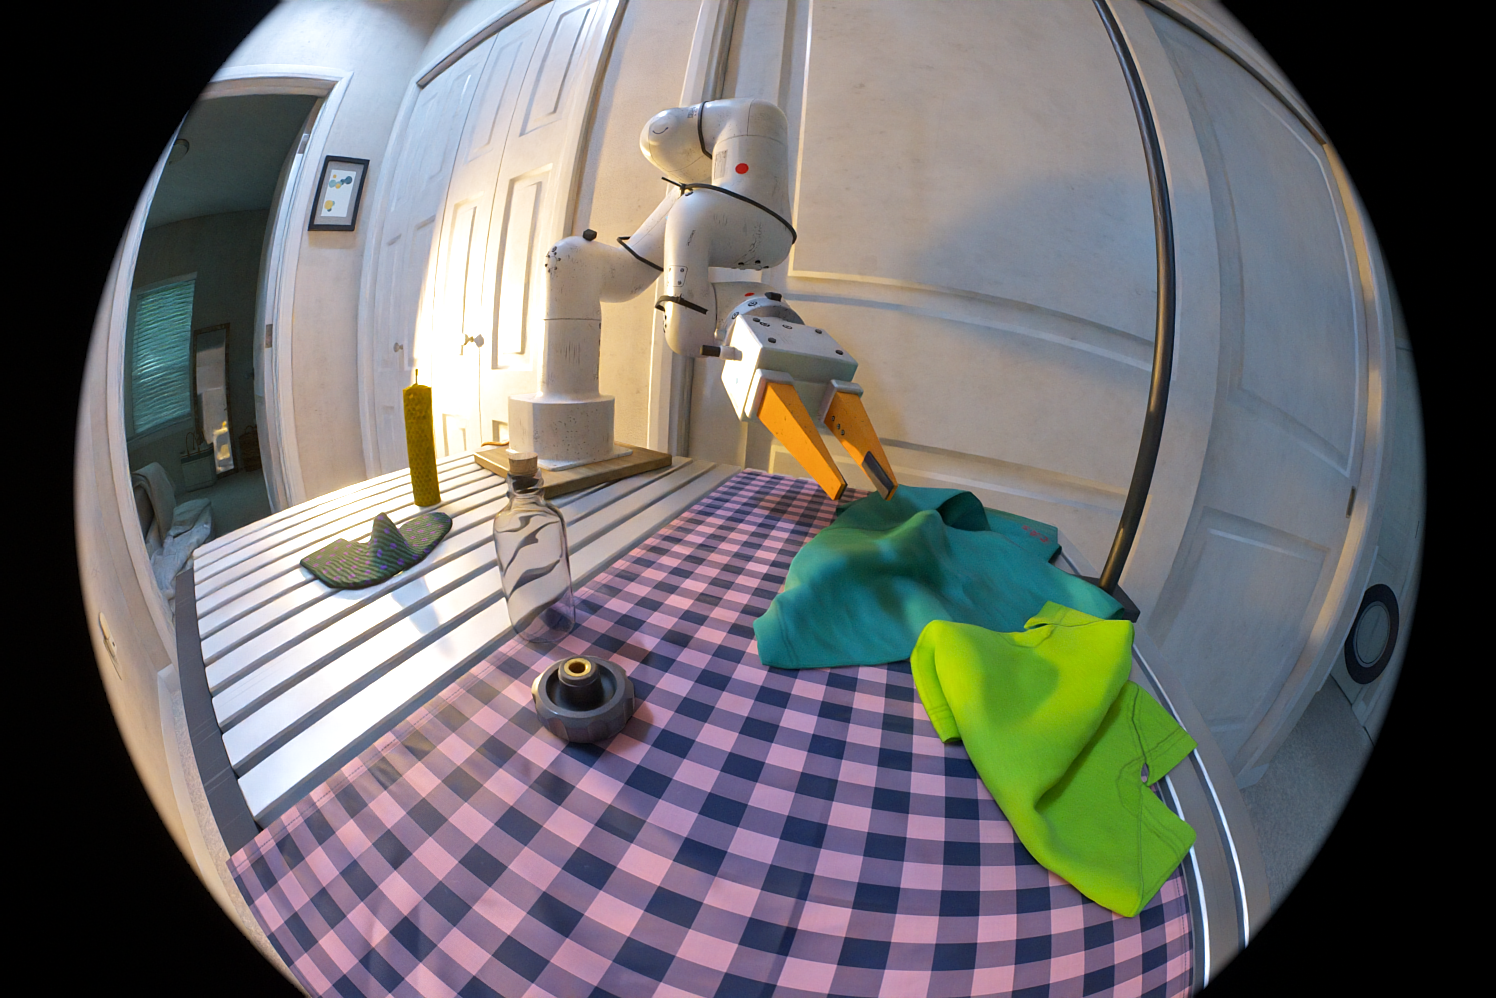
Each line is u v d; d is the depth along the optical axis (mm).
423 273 870
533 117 641
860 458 261
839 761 152
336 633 159
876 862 104
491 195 722
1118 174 339
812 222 537
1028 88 342
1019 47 310
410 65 639
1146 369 418
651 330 651
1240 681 427
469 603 224
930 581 284
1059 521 527
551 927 67
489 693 161
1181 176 277
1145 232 354
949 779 138
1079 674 165
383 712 127
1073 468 500
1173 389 403
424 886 62
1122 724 144
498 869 82
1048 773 111
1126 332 418
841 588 263
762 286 381
